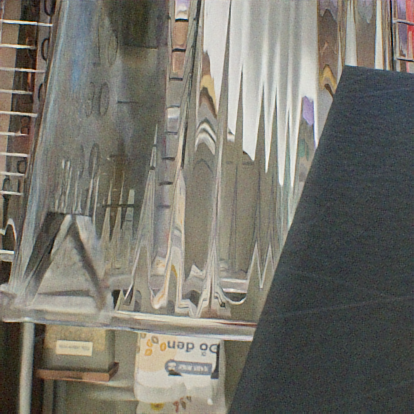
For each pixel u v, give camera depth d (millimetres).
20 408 1880
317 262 52
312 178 59
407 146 63
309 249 53
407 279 51
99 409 2249
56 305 1879
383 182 59
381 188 58
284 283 50
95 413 2249
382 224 55
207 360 1920
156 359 1929
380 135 64
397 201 57
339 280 51
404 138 63
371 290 50
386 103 67
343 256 53
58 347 1909
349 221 55
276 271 51
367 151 62
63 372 1904
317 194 57
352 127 64
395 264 52
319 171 60
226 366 2233
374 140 63
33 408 2190
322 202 57
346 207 56
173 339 1926
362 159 61
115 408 2247
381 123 65
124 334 2244
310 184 58
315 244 53
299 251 53
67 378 1893
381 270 52
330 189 58
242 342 2230
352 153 62
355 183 59
